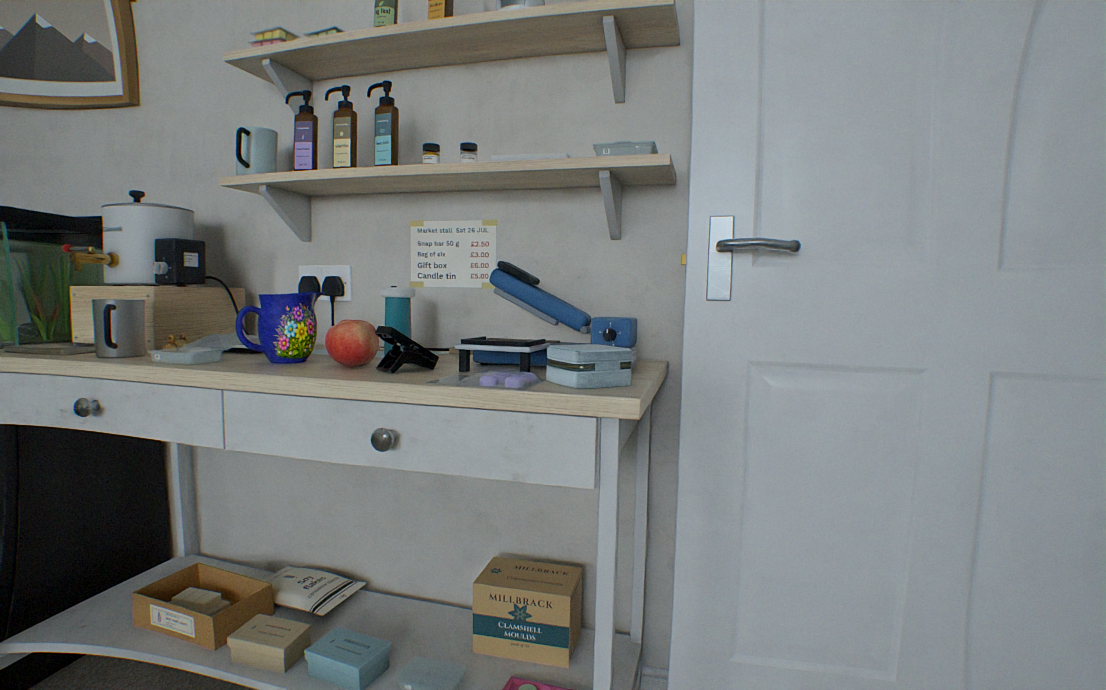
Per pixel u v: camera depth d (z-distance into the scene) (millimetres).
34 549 1305
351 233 1415
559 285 1291
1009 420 953
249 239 1494
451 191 1340
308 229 1431
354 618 1306
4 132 1688
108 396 999
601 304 1269
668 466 1258
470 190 1320
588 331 1021
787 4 992
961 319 959
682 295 1224
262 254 1487
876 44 961
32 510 1293
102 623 1233
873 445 1013
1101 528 934
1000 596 975
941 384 975
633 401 744
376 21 1183
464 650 1200
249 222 1490
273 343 1012
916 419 995
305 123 1259
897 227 977
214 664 1101
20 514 1276
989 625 985
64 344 1210
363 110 1382
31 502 1290
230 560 1594
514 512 1359
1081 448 929
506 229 1313
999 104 920
